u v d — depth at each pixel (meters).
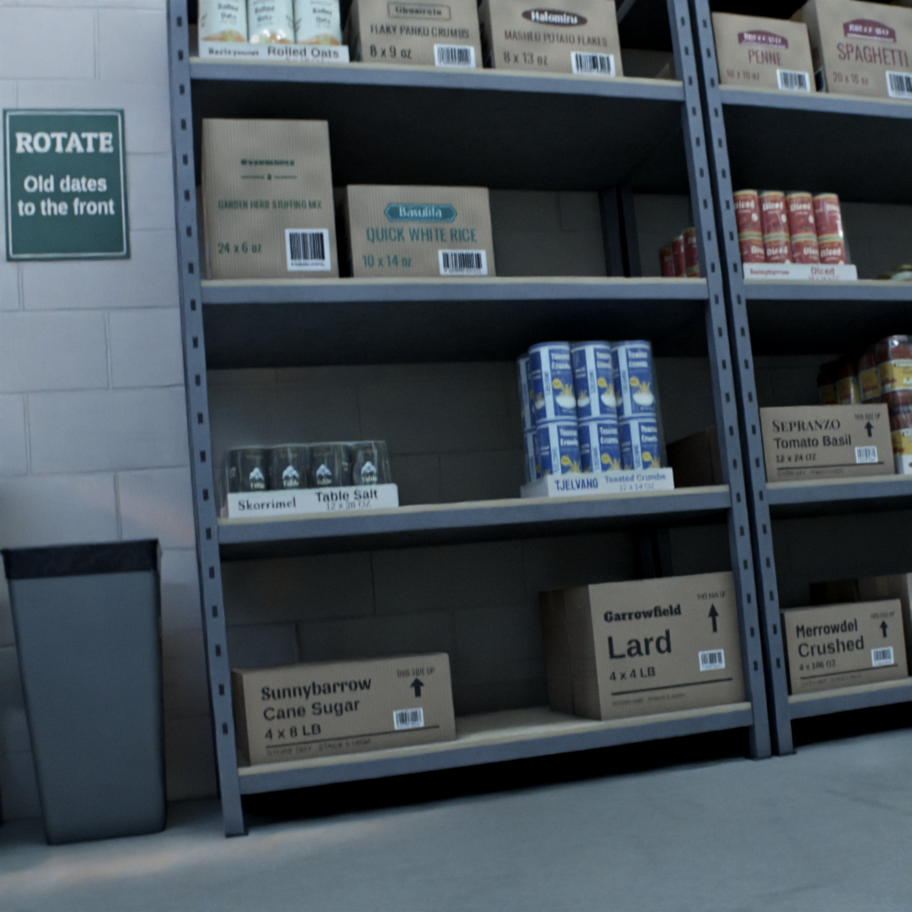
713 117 2.597
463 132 2.650
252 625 2.776
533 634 2.998
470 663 2.939
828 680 2.595
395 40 2.407
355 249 2.339
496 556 2.986
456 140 2.692
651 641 2.469
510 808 2.196
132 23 2.806
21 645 2.162
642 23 3.065
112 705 2.211
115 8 2.796
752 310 2.699
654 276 3.201
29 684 2.163
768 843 1.676
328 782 2.200
